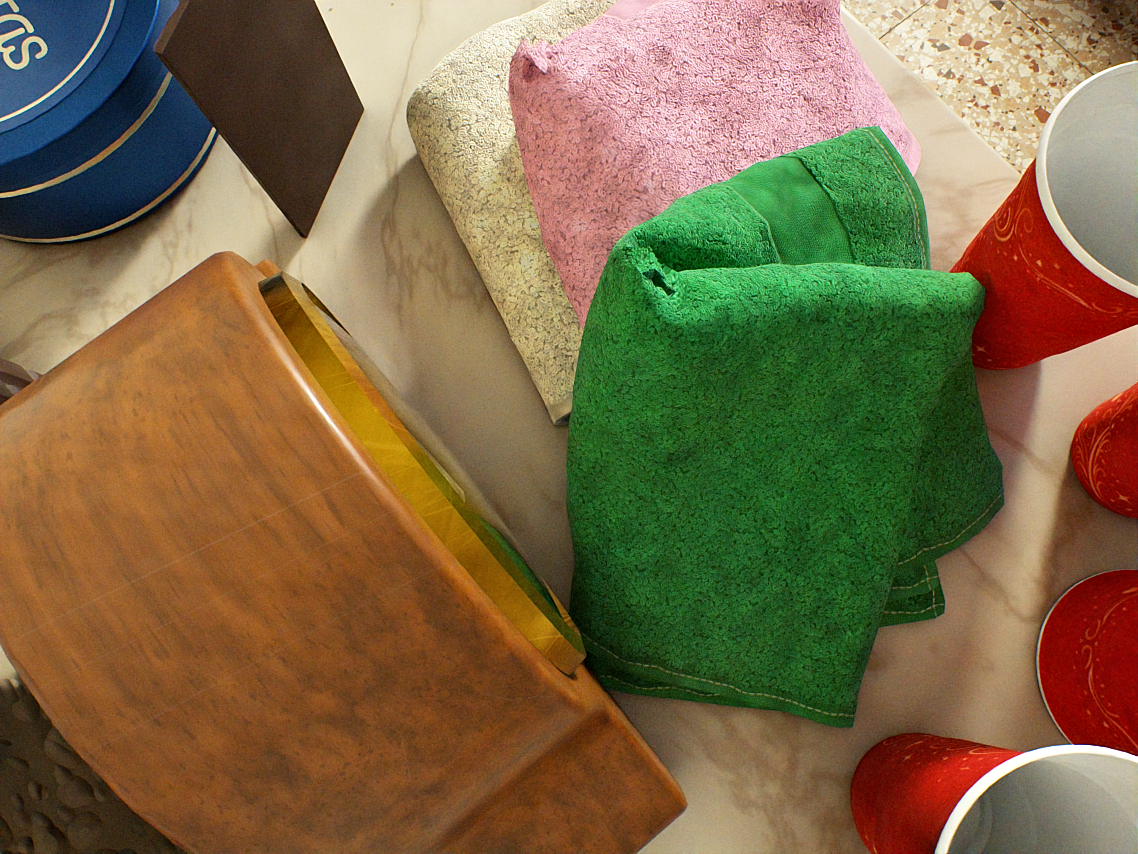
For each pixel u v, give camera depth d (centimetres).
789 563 28.1
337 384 15.1
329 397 15.0
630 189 28.1
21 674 13.1
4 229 33.6
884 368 27.0
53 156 29.3
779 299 25.0
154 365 14.8
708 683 28.7
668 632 28.0
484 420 32.5
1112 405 29.1
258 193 35.1
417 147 33.5
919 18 129.3
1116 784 20.4
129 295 34.3
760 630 28.2
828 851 28.5
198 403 14.1
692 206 26.7
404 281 34.0
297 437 13.7
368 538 13.6
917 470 27.9
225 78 25.9
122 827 24.2
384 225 34.6
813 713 28.6
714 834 28.8
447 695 14.6
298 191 32.6
